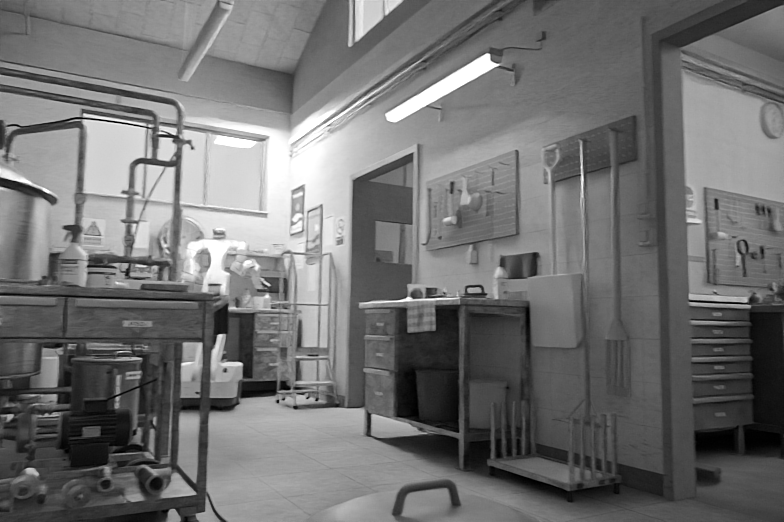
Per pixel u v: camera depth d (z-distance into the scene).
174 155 3.643
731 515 2.469
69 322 1.872
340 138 6.053
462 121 4.261
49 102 6.101
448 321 4.068
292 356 5.520
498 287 3.455
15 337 1.799
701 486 2.925
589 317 3.168
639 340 2.894
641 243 2.862
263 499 2.613
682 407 2.749
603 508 2.549
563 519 2.396
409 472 3.137
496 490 2.812
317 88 6.669
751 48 4.905
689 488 2.731
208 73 6.881
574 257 3.283
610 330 2.941
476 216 4.023
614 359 2.911
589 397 3.056
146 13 6.311
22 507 1.910
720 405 3.570
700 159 4.470
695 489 2.752
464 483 2.931
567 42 3.423
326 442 3.907
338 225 5.960
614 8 3.144
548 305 3.326
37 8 6.014
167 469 2.265
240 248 5.770
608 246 3.088
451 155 4.353
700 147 4.481
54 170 6.077
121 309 1.947
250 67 7.131
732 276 4.523
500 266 3.490
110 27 6.363
